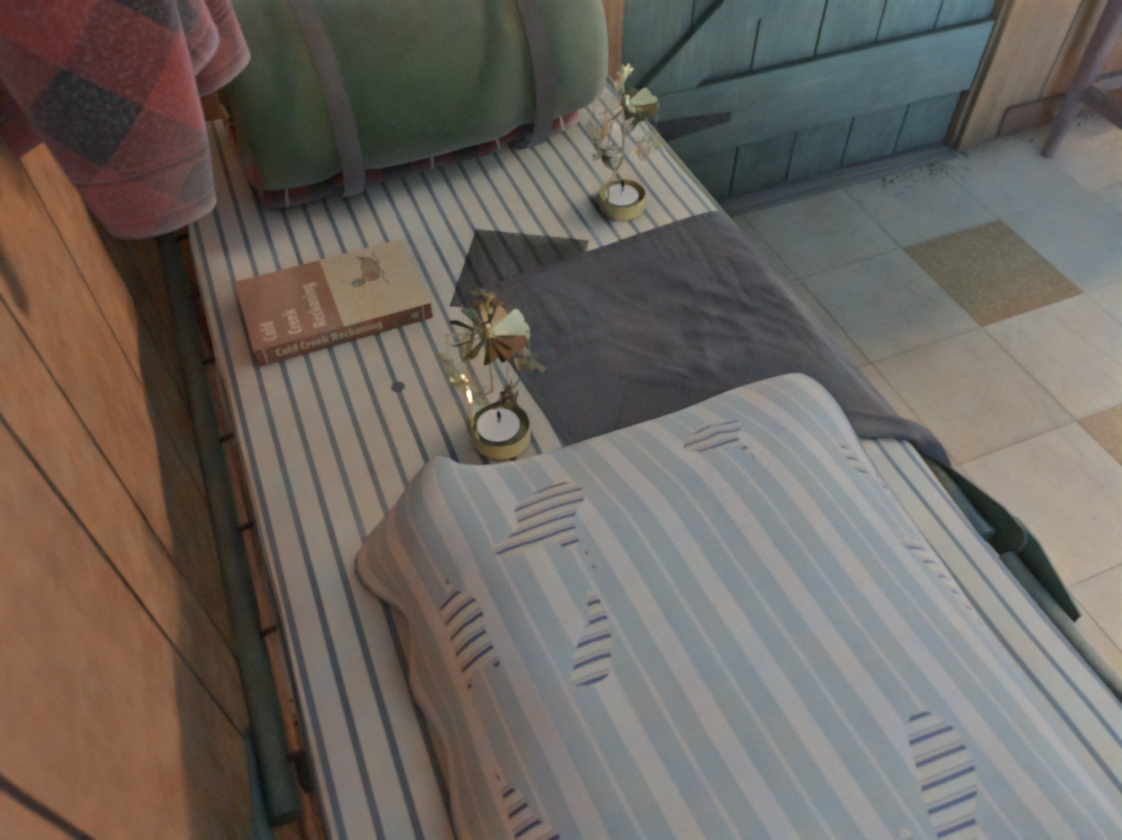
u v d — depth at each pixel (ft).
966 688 1.778
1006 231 5.640
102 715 1.567
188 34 1.730
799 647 1.810
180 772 1.930
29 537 1.490
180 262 3.403
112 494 2.094
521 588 1.909
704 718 1.722
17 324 1.787
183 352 3.089
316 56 2.817
